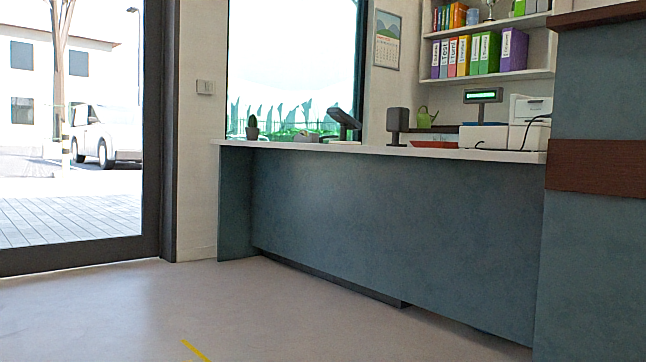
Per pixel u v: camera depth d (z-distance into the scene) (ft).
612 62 3.661
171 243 8.572
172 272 8.023
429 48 12.766
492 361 5.139
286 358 5.007
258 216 9.026
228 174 8.801
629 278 3.604
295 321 6.053
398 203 6.301
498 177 5.179
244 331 5.669
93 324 5.691
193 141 8.689
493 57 11.200
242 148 8.960
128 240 8.543
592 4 10.187
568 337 3.962
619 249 3.652
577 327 3.905
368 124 11.921
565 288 3.972
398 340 5.593
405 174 6.196
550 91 10.918
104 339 5.287
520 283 5.011
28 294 6.645
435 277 5.861
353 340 5.540
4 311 5.984
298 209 8.031
